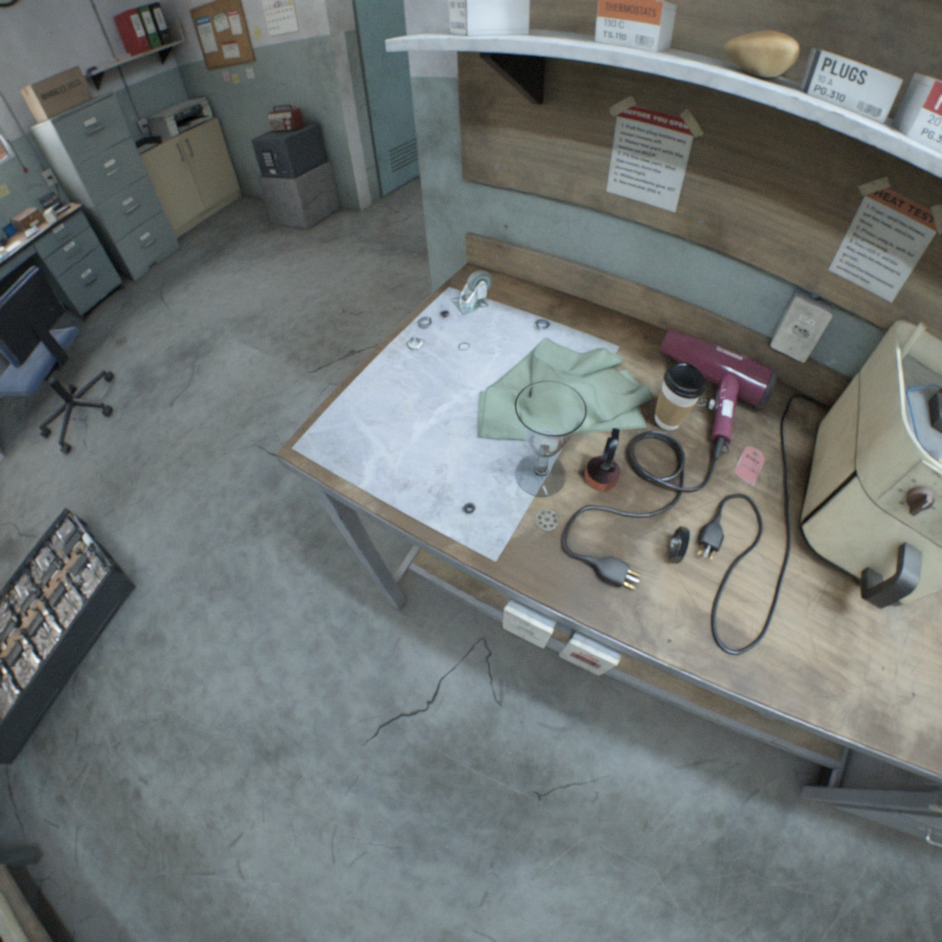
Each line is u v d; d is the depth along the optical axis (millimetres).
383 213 2922
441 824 1061
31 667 1093
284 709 1238
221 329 2261
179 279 2631
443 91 683
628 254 791
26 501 1643
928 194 398
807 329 654
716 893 890
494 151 732
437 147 793
